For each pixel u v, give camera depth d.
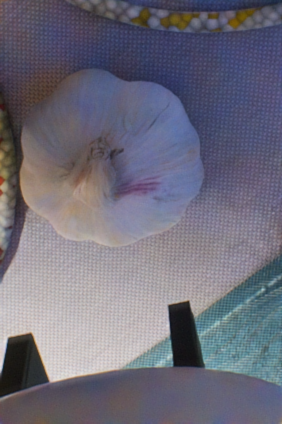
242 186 0.220
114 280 0.231
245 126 0.215
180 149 0.185
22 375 0.115
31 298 0.234
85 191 0.173
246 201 0.222
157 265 0.229
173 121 0.185
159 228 0.191
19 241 0.229
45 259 0.230
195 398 0.089
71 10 0.208
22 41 0.211
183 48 0.209
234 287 0.230
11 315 0.236
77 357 0.240
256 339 0.233
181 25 0.202
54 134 0.180
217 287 0.230
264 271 0.225
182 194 0.191
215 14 0.201
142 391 0.090
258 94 0.212
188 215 0.224
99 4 0.201
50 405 0.089
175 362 0.112
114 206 0.176
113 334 0.237
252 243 0.225
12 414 0.090
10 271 0.232
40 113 0.186
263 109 0.213
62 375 0.242
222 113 0.214
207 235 0.225
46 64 0.213
